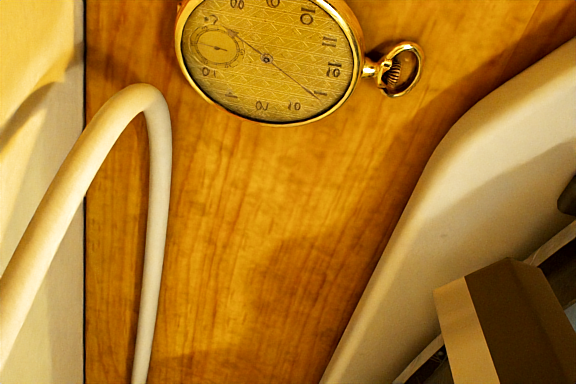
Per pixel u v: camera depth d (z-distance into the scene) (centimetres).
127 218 26.7
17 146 18.3
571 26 18.6
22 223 20.3
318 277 27.3
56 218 14.4
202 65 20.5
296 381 32.8
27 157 19.3
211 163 24.0
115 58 21.6
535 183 20.2
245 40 19.6
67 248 26.3
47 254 14.0
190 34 19.8
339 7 18.6
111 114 16.8
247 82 20.6
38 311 24.4
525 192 20.5
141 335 30.9
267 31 19.3
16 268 13.6
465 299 6.7
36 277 13.7
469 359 6.0
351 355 27.6
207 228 26.4
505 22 18.8
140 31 20.8
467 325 6.4
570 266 20.1
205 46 20.0
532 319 6.0
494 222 21.5
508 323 6.1
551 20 18.6
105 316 31.5
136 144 24.0
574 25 18.6
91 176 15.6
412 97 20.9
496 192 20.7
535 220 21.2
